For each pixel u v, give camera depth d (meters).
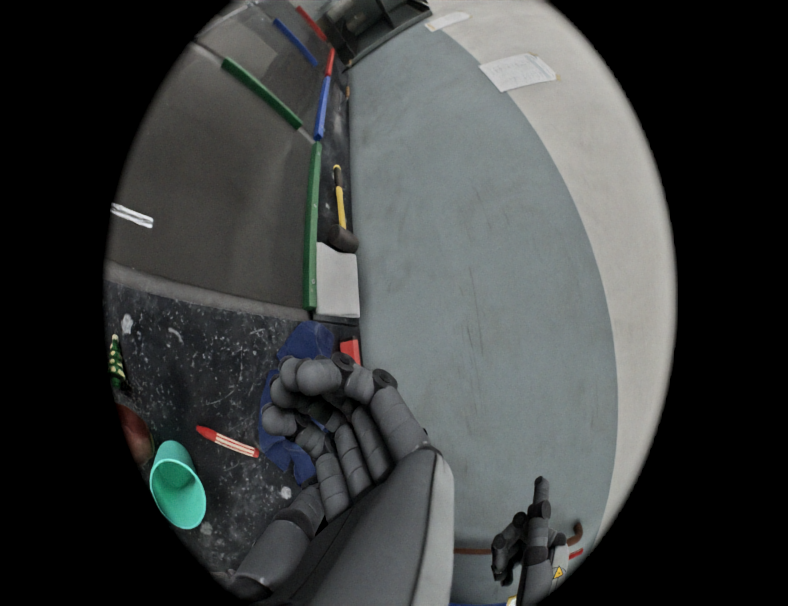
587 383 0.265
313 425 0.095
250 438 0.233
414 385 0.481
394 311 0.545
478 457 0.367
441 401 0.438
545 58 0.342
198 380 0.184
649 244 0.174
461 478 0.375
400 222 0.579
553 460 0.273
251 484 0.204
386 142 0.674
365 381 0.076
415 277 0.526
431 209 0.529
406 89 0.675
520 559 0.084
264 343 0.305
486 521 0.315
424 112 0.600
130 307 0.096
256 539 0.163
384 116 0.713
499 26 0.453
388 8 1.013
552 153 0.353
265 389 0.279
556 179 0.347
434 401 0.447
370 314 0.588
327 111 0.663
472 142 0.485
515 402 0.349
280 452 0.269
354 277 0.571
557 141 0.344
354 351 0.468
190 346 0.183
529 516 0.088
